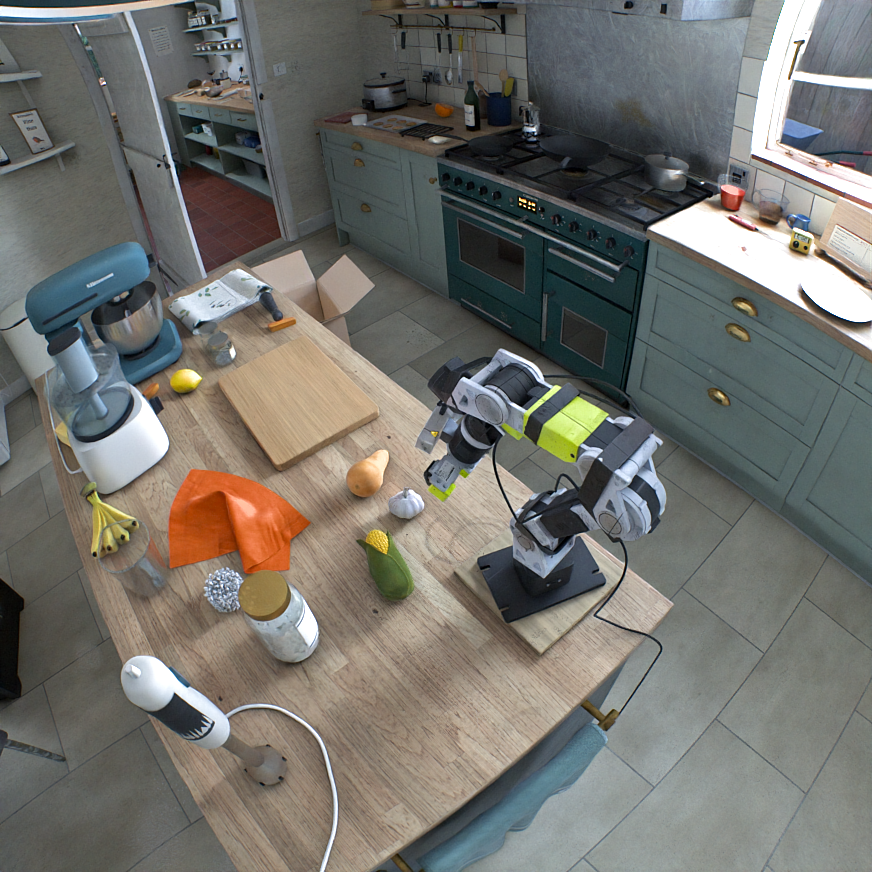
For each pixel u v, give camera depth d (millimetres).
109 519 1040
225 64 4882
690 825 1309
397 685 841
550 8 2084
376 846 661
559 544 849
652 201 2027
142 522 1083
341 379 1303
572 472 2270
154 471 1179
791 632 1692
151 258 1319
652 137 2158
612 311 2138
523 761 967
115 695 1685
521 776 1122
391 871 935
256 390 1301
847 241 1593
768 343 1652
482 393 698
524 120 2386
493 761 747
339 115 2975
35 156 2230
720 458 2166
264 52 2850
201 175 5239
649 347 2102
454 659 866
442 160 2406
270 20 2732
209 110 4276
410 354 2840
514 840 1352
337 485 1122
